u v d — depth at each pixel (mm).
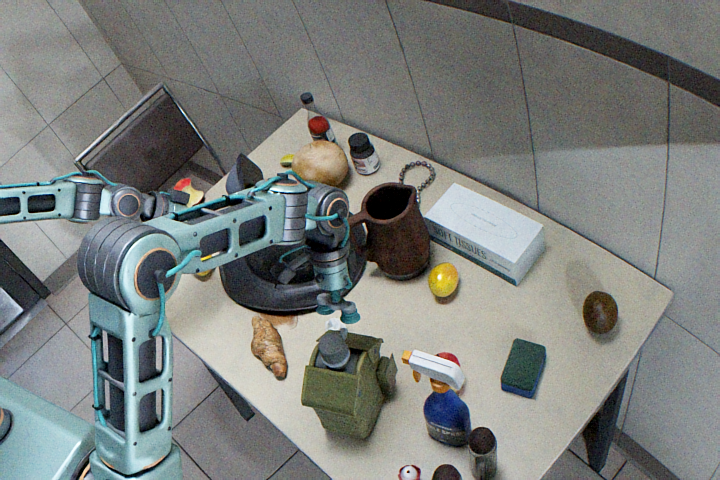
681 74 575
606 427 1271
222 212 811
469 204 1157
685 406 1046
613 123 782
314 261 937
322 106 1602
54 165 2683
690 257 799
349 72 1370
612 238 980
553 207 1091
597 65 724
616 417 1239
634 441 1333
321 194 860
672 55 567
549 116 916
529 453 950
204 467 2189
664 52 578
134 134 1909
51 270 2970
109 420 888
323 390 1073
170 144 1965
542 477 925
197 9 1691
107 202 1222
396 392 1150
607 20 637
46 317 3008
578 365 957
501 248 1075
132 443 837
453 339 1130
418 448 1076
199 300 1530
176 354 2495
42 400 1090
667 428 1158
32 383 2840
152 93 1877
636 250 933
